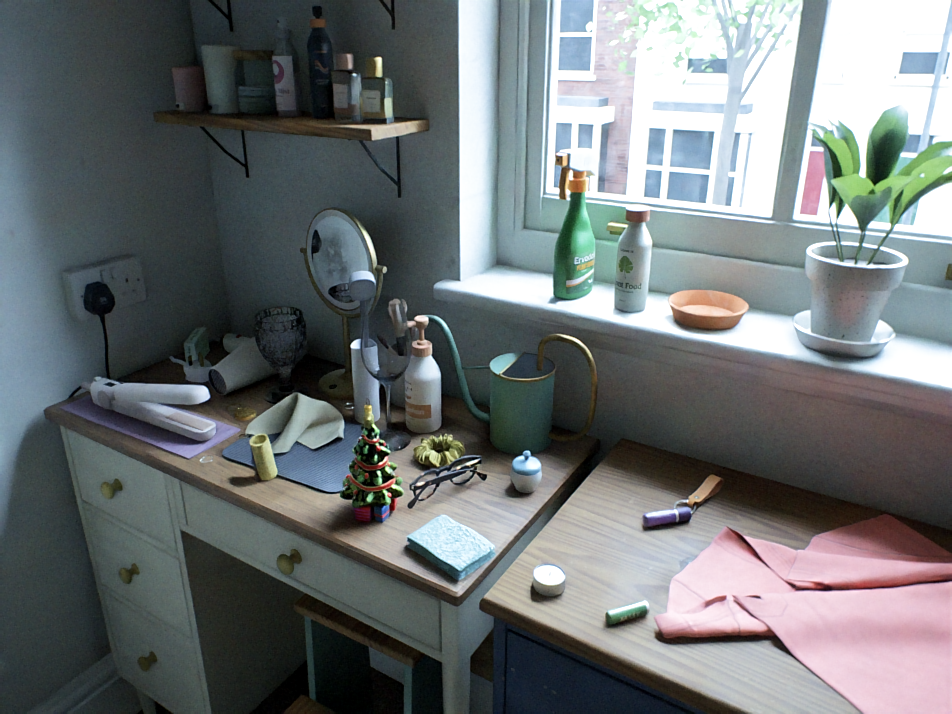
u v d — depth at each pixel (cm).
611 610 83.5
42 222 132.6
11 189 127.1
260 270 162.2
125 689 165.9
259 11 139.6
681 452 119.9
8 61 122.9
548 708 89.4
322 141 141.0
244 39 143.8
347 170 139.9
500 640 90.3
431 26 120.8
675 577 90.4
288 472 114.8
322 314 155.8
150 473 125.1
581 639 81.8
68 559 150.0
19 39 123.7
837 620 81.7
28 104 126.8
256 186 154.7
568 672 85.7
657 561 93.6
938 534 98.1
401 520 103.8
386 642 127.0
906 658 78.4
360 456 100.1
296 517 104.6
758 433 111.9
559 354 126.8
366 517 102.8
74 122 134.0
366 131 114.7
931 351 102.5
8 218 127.6
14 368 133.4
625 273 116.0
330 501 108.1
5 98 123.6
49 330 137.5
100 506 139.3
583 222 120.6
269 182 152.2
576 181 118.2
